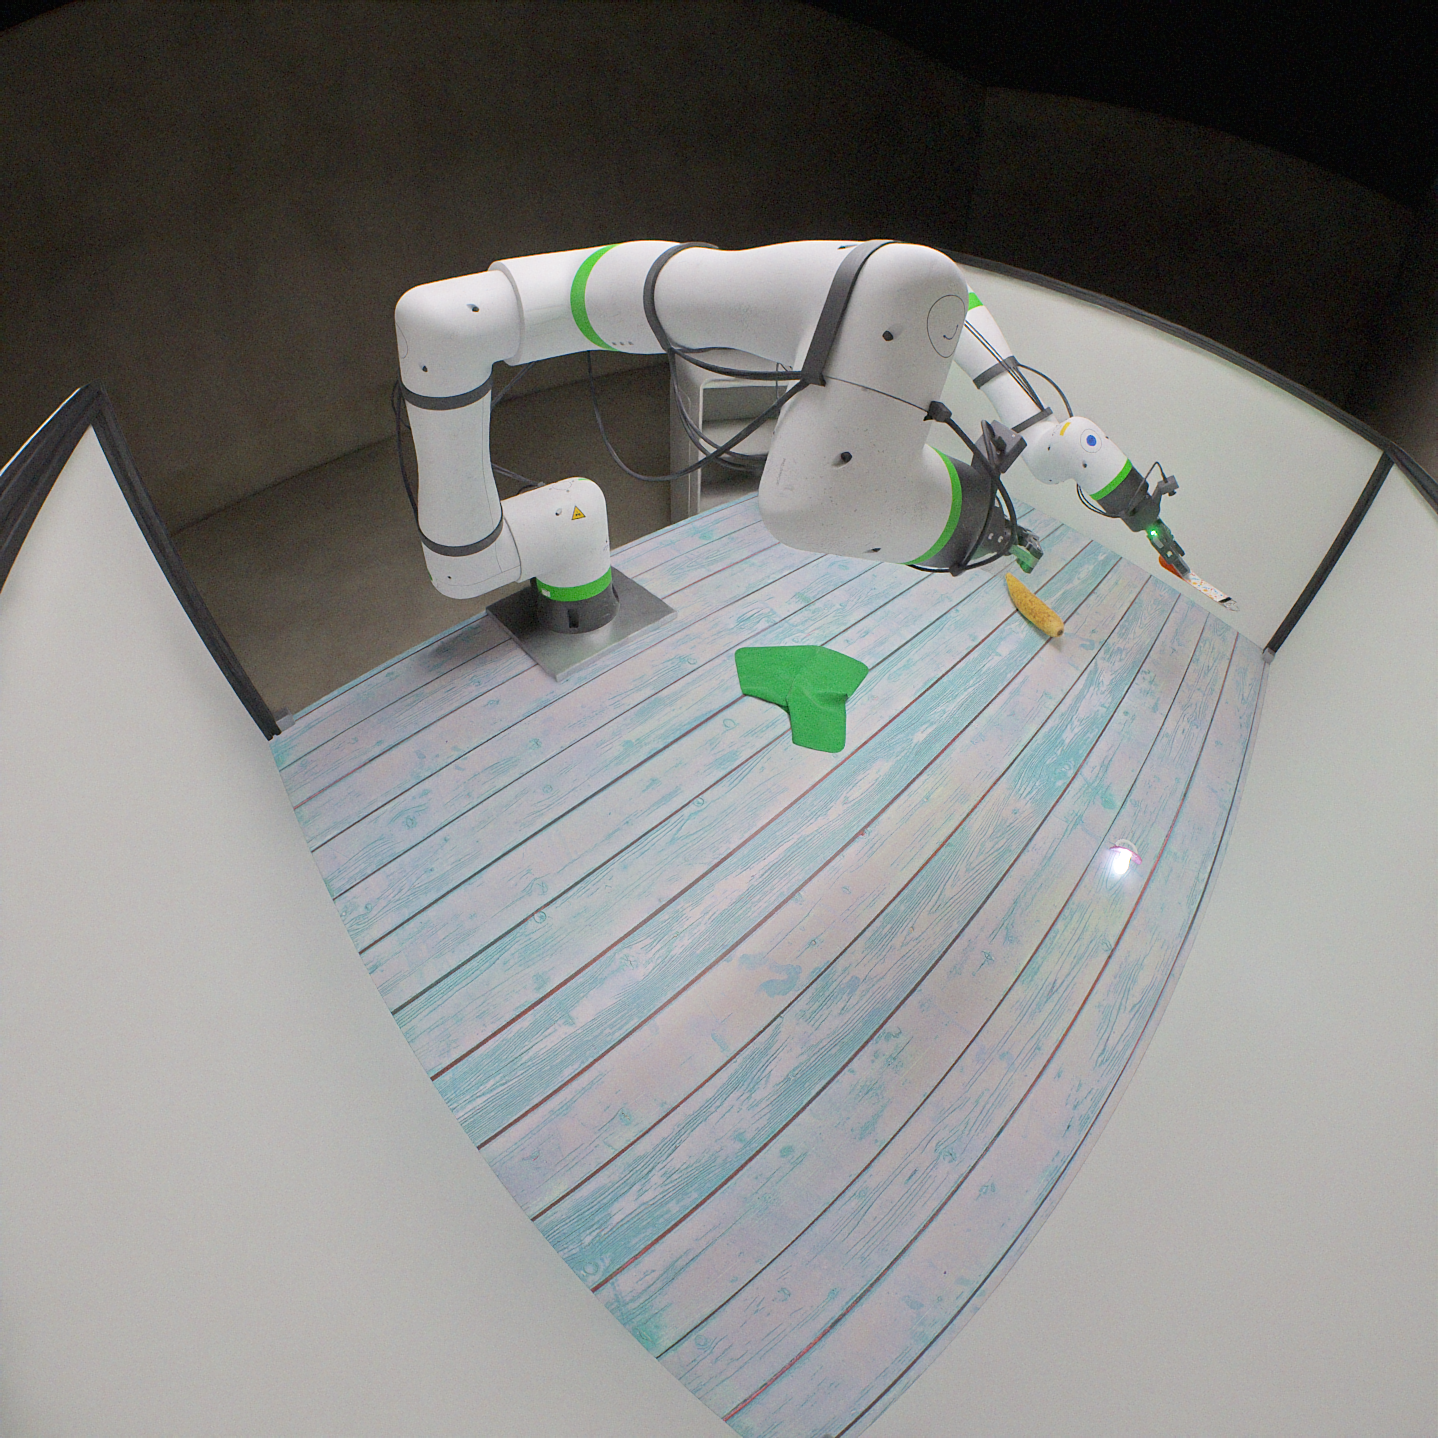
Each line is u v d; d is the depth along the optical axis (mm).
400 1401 129
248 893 407
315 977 447
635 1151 545
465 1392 165
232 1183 158
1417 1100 166
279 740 883
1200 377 987
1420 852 294
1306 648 906
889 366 320
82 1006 138
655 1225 494
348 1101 333
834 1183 526
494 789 842
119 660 343
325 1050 359
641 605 1104
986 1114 568
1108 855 795
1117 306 1023
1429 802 309
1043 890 759
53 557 262
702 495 2288
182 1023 203
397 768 858
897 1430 312
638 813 827
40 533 247
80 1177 87
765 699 971
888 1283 451
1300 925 439
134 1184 107
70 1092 106
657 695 975
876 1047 626
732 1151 549
